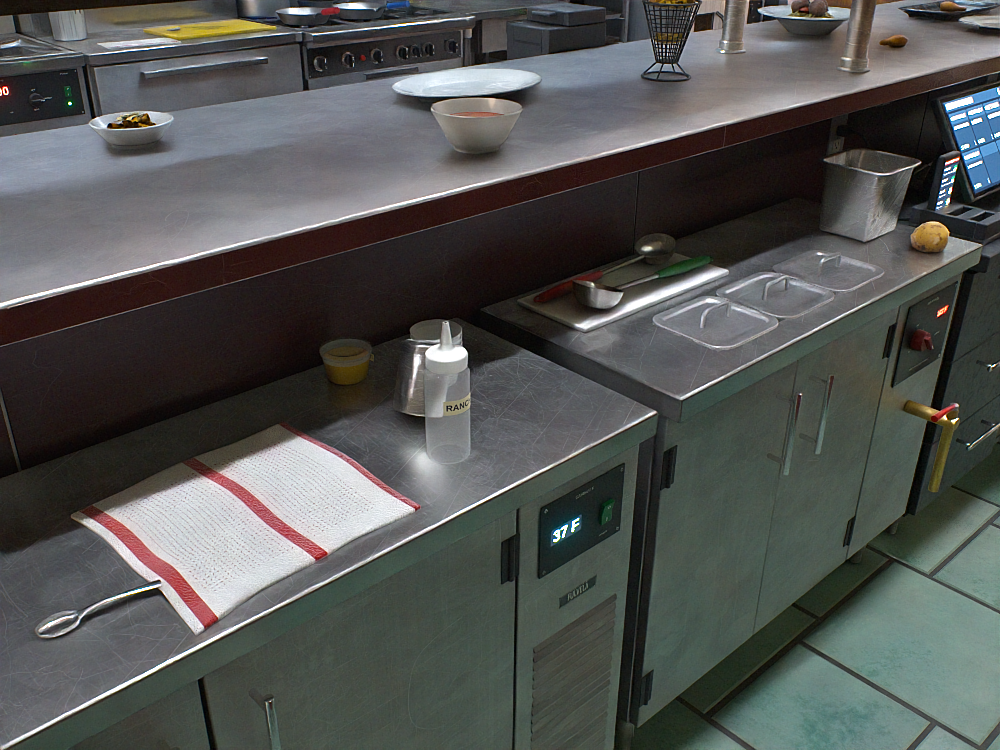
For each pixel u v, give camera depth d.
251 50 3.998
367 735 1.215
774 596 1.956
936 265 1.891
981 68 2.262
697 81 1.977
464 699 1.333
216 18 4.402
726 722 1.949
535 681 1.443
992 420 2.551
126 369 1.295
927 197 2.428
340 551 1.083
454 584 1.229
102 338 1.257
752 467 1.688
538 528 1.312
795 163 2.269
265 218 1.178
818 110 1.837
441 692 1.290
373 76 4.426
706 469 1.577
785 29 2.655
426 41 4.590
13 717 0.868
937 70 2.118
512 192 1.360
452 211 1.296
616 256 1.930
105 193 1.266
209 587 1.020
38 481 1.204
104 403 1.291
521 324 1.632
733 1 2.242
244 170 1.367
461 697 1.326
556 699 1.497
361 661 1.158
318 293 1.466
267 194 1.266
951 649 2.138
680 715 1.966
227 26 4.137
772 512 1.815
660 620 1.651
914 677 2.063
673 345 1.562
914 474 2.348
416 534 1.113
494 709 1.393
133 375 1.305
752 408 1.612
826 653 2.127
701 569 1.690
